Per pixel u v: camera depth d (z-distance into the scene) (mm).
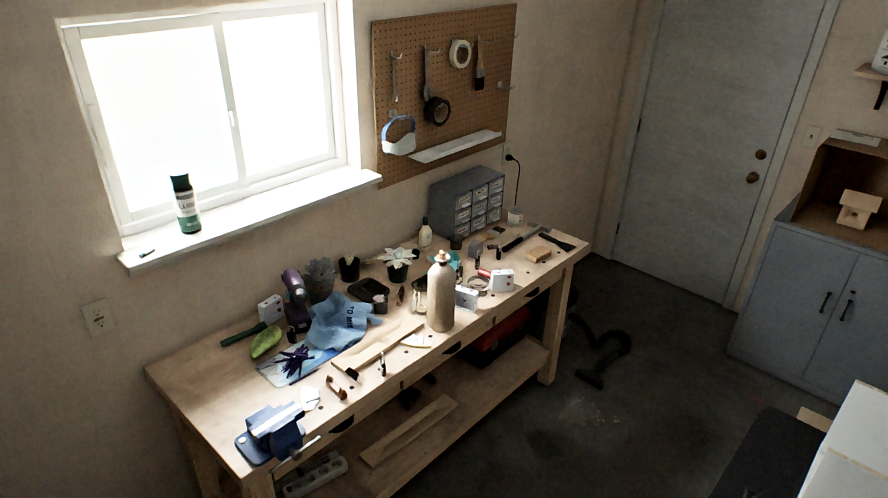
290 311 2026
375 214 2418
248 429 1496
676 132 3565
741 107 3256
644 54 3515
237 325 2057
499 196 2774
